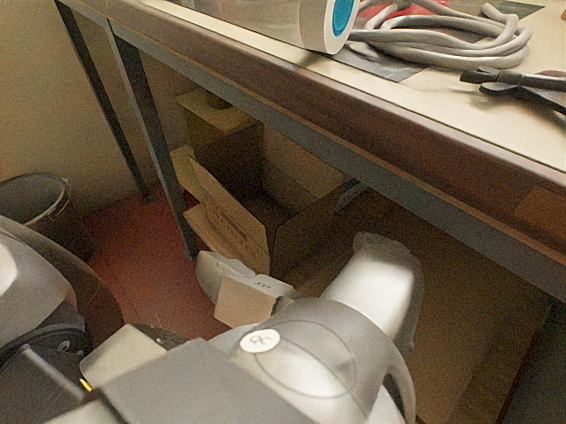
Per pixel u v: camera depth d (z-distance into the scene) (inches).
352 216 34.49
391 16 11.25
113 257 41.39
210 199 29.11
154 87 42.76
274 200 35.99
